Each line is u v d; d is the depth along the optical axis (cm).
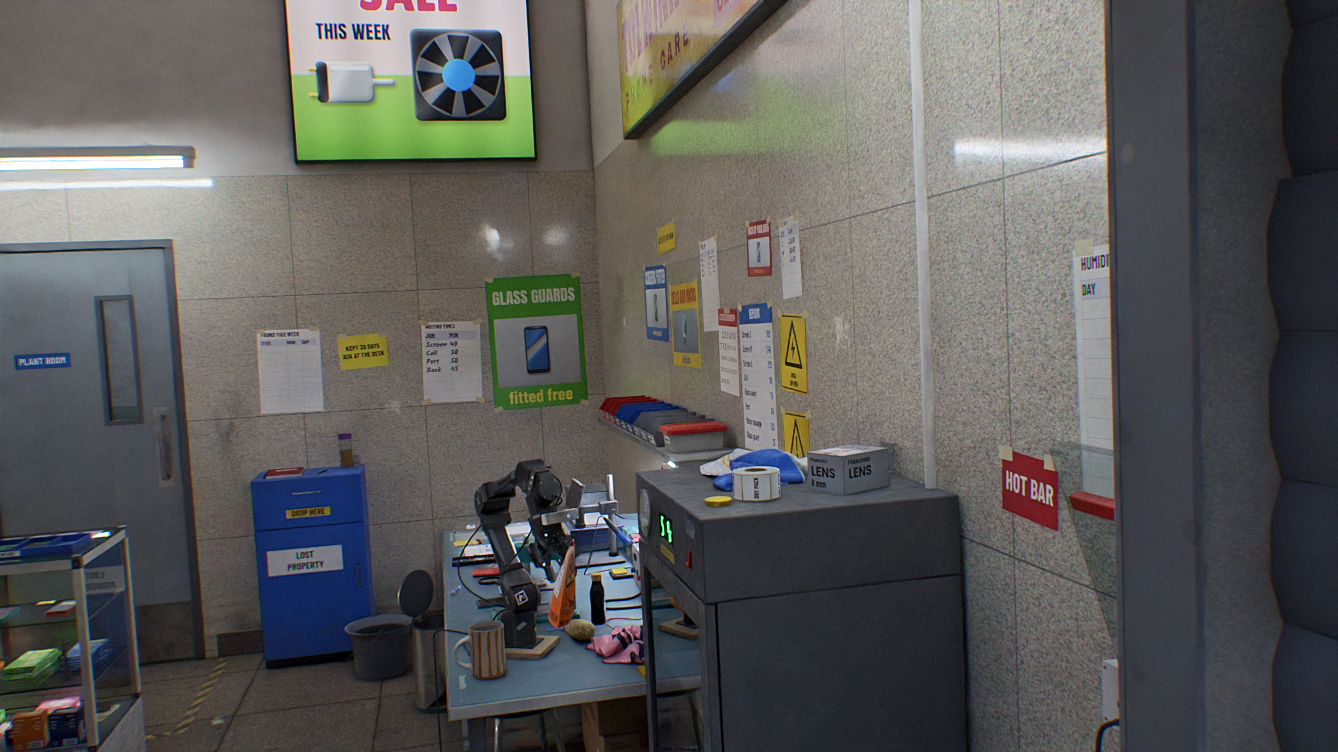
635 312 454.0
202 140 498.6
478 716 229.0
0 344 483.4
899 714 174.5
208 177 500.1
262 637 515.9
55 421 490.5
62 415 491.1
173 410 502.3
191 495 505.3
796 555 168.6
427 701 423.9
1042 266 149.6
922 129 177.4
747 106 280.0
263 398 511.1
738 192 293.0
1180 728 46.6
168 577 505.7
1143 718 49.0
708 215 325.9
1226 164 46.3
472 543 393.0
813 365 243.3
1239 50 46.1
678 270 370.1
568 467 548.5
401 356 525.5
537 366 541.7
